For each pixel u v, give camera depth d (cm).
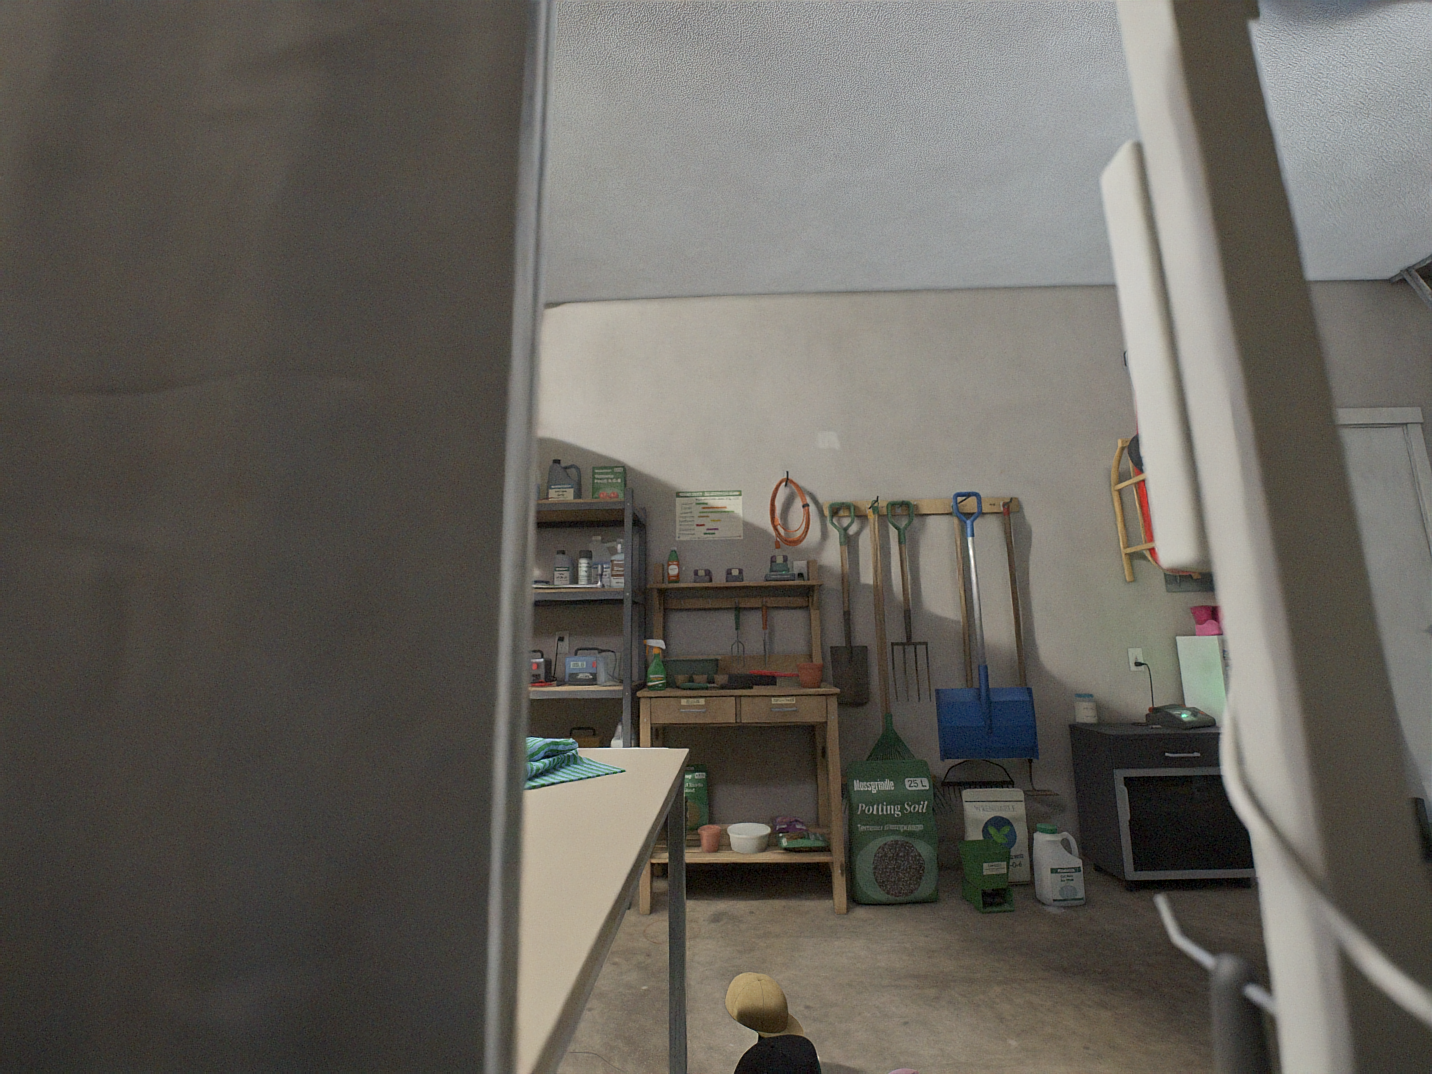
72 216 34.8
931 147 246.7
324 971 27.4
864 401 338.0
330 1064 26.8
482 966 27.2
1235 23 29.2
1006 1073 151.8
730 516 329.4
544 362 349.4
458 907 27.3
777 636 317.5
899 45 203.3
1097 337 339.6
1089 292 344.5
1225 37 29.1
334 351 32.3
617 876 59.9
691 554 326.7
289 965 27.2
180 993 26.2
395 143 35.2
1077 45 203.3
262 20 36.4
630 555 279.6
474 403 31.5
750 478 332.8
